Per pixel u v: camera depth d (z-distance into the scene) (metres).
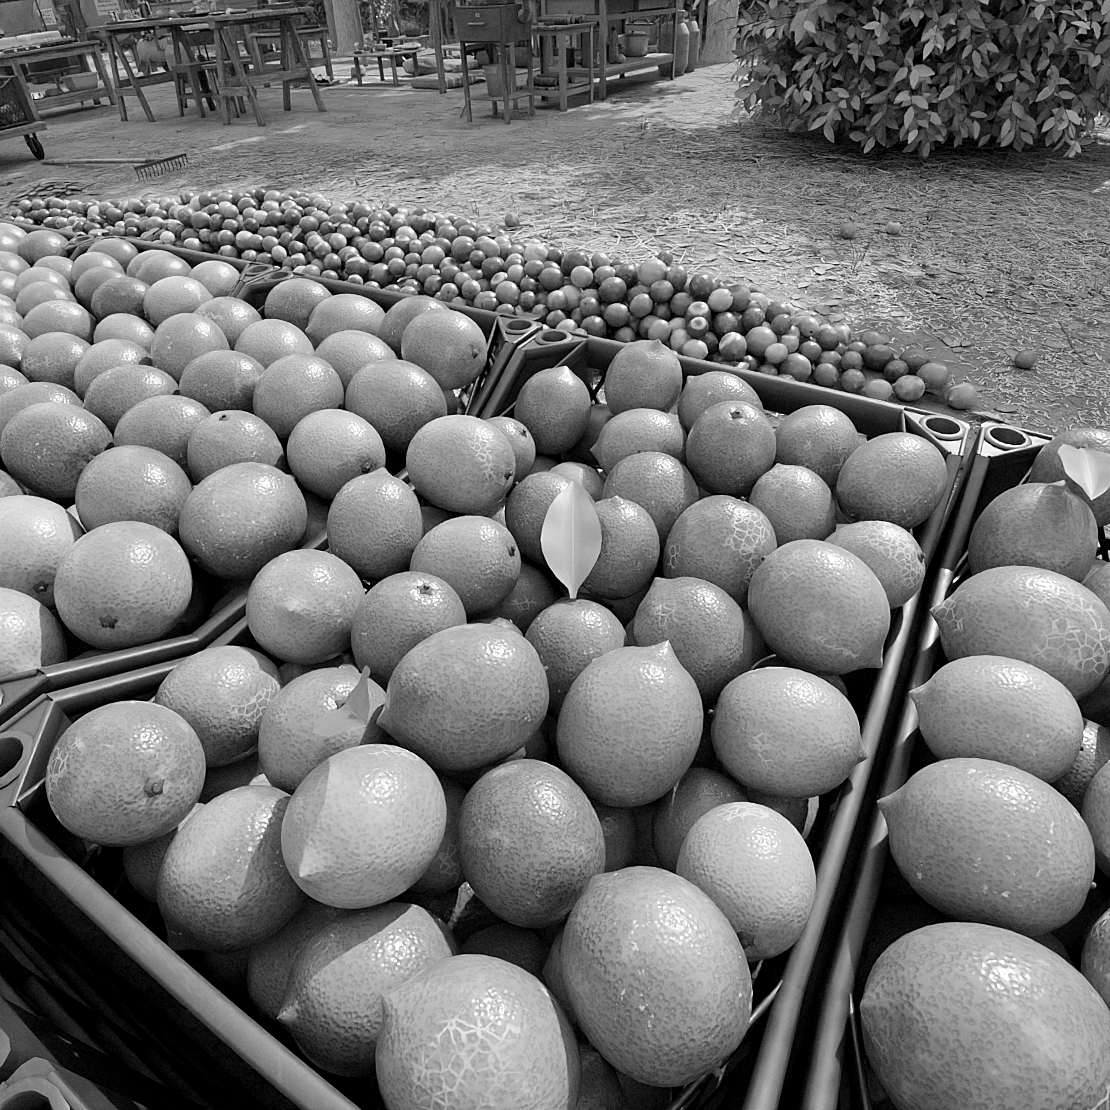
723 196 3.119
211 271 0.770
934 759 0.394
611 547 0.408
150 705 0.300
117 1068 0.306
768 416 1.639
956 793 0.268
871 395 1.658
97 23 9.153
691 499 0.463
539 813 0.279
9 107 4.458
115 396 0.545
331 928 0.265
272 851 0.279
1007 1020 0.201
